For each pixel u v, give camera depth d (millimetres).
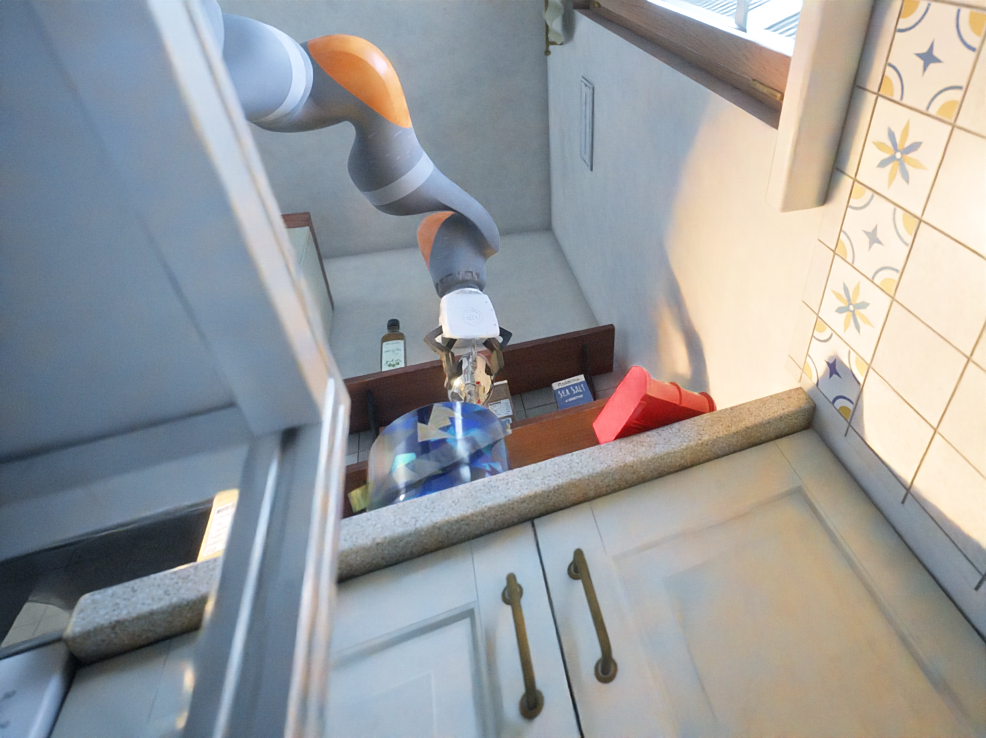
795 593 579
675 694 500
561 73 1850
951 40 496
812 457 730
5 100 236
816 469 714
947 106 508
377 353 1638
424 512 585
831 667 523
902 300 589
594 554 598
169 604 494
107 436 322
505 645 519
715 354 1044
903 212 572
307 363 318
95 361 300
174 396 326
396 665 503
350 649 508
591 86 1527
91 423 315
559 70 1870
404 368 1356
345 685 488
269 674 222
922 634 553
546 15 1691
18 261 265
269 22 1642
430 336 1003
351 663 504
